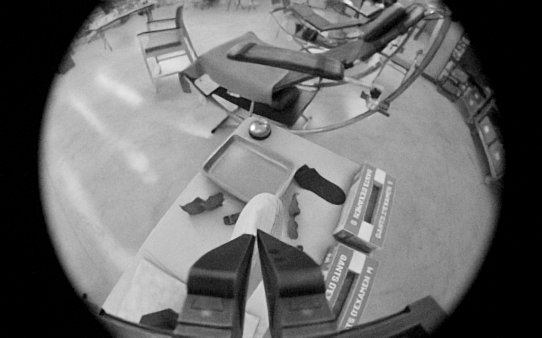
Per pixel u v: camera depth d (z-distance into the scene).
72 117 1.712
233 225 0.478
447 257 1.047
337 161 0.617
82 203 1.117
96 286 0.798
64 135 1.525
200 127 1.653
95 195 1.178
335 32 2.792
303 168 0.587
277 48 0.616
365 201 0.457
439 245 1.113
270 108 1.301
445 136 1.901
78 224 1.013
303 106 1.296
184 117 1.721
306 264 0.068
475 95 1.989
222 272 0.061
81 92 2.054
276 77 1.078
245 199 0.486
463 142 1.895
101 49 3.192
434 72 2.722
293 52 0.604
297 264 0.069
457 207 1.312
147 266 0.381
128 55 2.713
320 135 1.682
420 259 1.061
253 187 0.541
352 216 0.432
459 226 1.198
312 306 0.053
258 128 0.619
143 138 1.548
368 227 0.417
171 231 0.451
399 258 1.078
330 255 0.405
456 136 1.945
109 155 1.414
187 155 1.470
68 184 1.188
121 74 2.277
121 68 2.403
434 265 1.023
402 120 1.951
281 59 0.562
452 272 0.968
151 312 0.317
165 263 0.401
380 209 0.445
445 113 2.245
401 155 1.626
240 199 0.521
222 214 0.493
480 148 1.889
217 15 4.101
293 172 0.542
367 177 0.499
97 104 1.851
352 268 0.361
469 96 2.169
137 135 1.566
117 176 1.302
